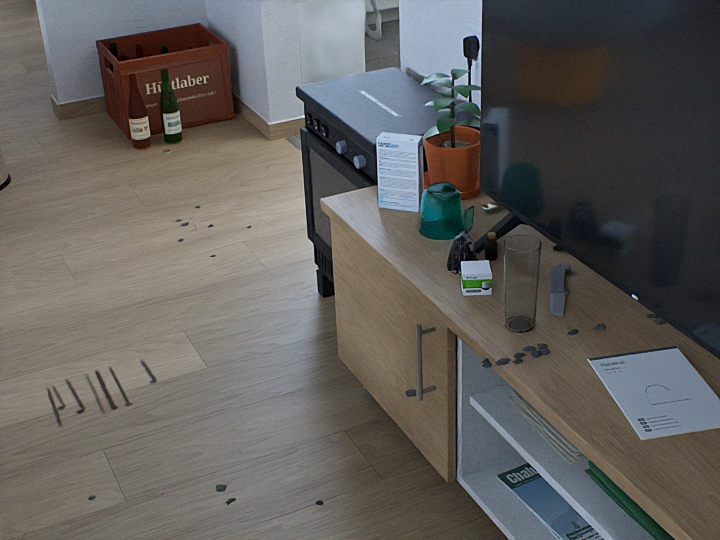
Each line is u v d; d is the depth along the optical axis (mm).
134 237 3302
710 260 1610
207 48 3948
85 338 2822
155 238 3291
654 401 1653
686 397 1658
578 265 2028
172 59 3909
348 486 2283
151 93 3930
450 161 2242
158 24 4187
